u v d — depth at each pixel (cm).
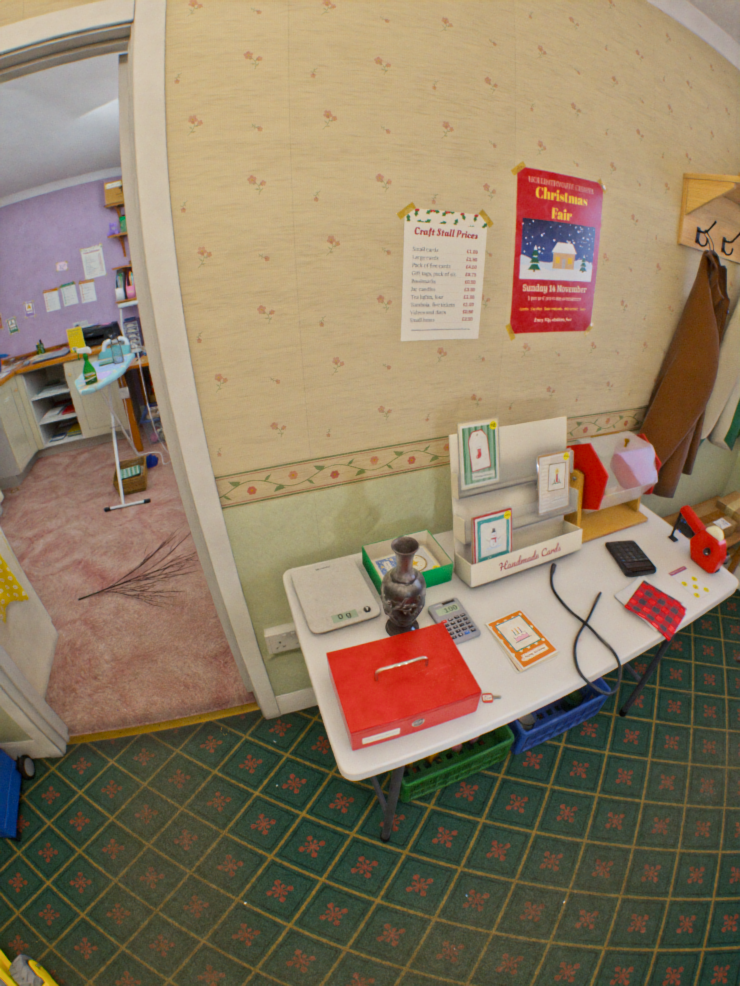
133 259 77.5
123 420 354.5
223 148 63.6
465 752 137.3
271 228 74.9
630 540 117.9
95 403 337.6
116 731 138.5
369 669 78.2
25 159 184.1
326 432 102.0
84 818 107.1
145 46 46.2
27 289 306.2
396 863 106.2
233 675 166.2
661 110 81.8
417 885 100.0
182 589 207.7
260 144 65.4
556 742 138.5
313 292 84.4
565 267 100.2
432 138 74.3
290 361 90.4
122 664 166.2
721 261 117.5
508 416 118.6
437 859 106.8
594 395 126.5
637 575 107.5
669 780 118.1
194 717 147.9
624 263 105.4
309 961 79.4
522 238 92.6
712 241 103.2
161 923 83.0
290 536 113.4
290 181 71.2
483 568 103.2
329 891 98.4
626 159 88.2
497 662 87.3
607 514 129.6
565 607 98.8
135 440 336.7
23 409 309.6
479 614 99.1
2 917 67.1
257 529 108.7
